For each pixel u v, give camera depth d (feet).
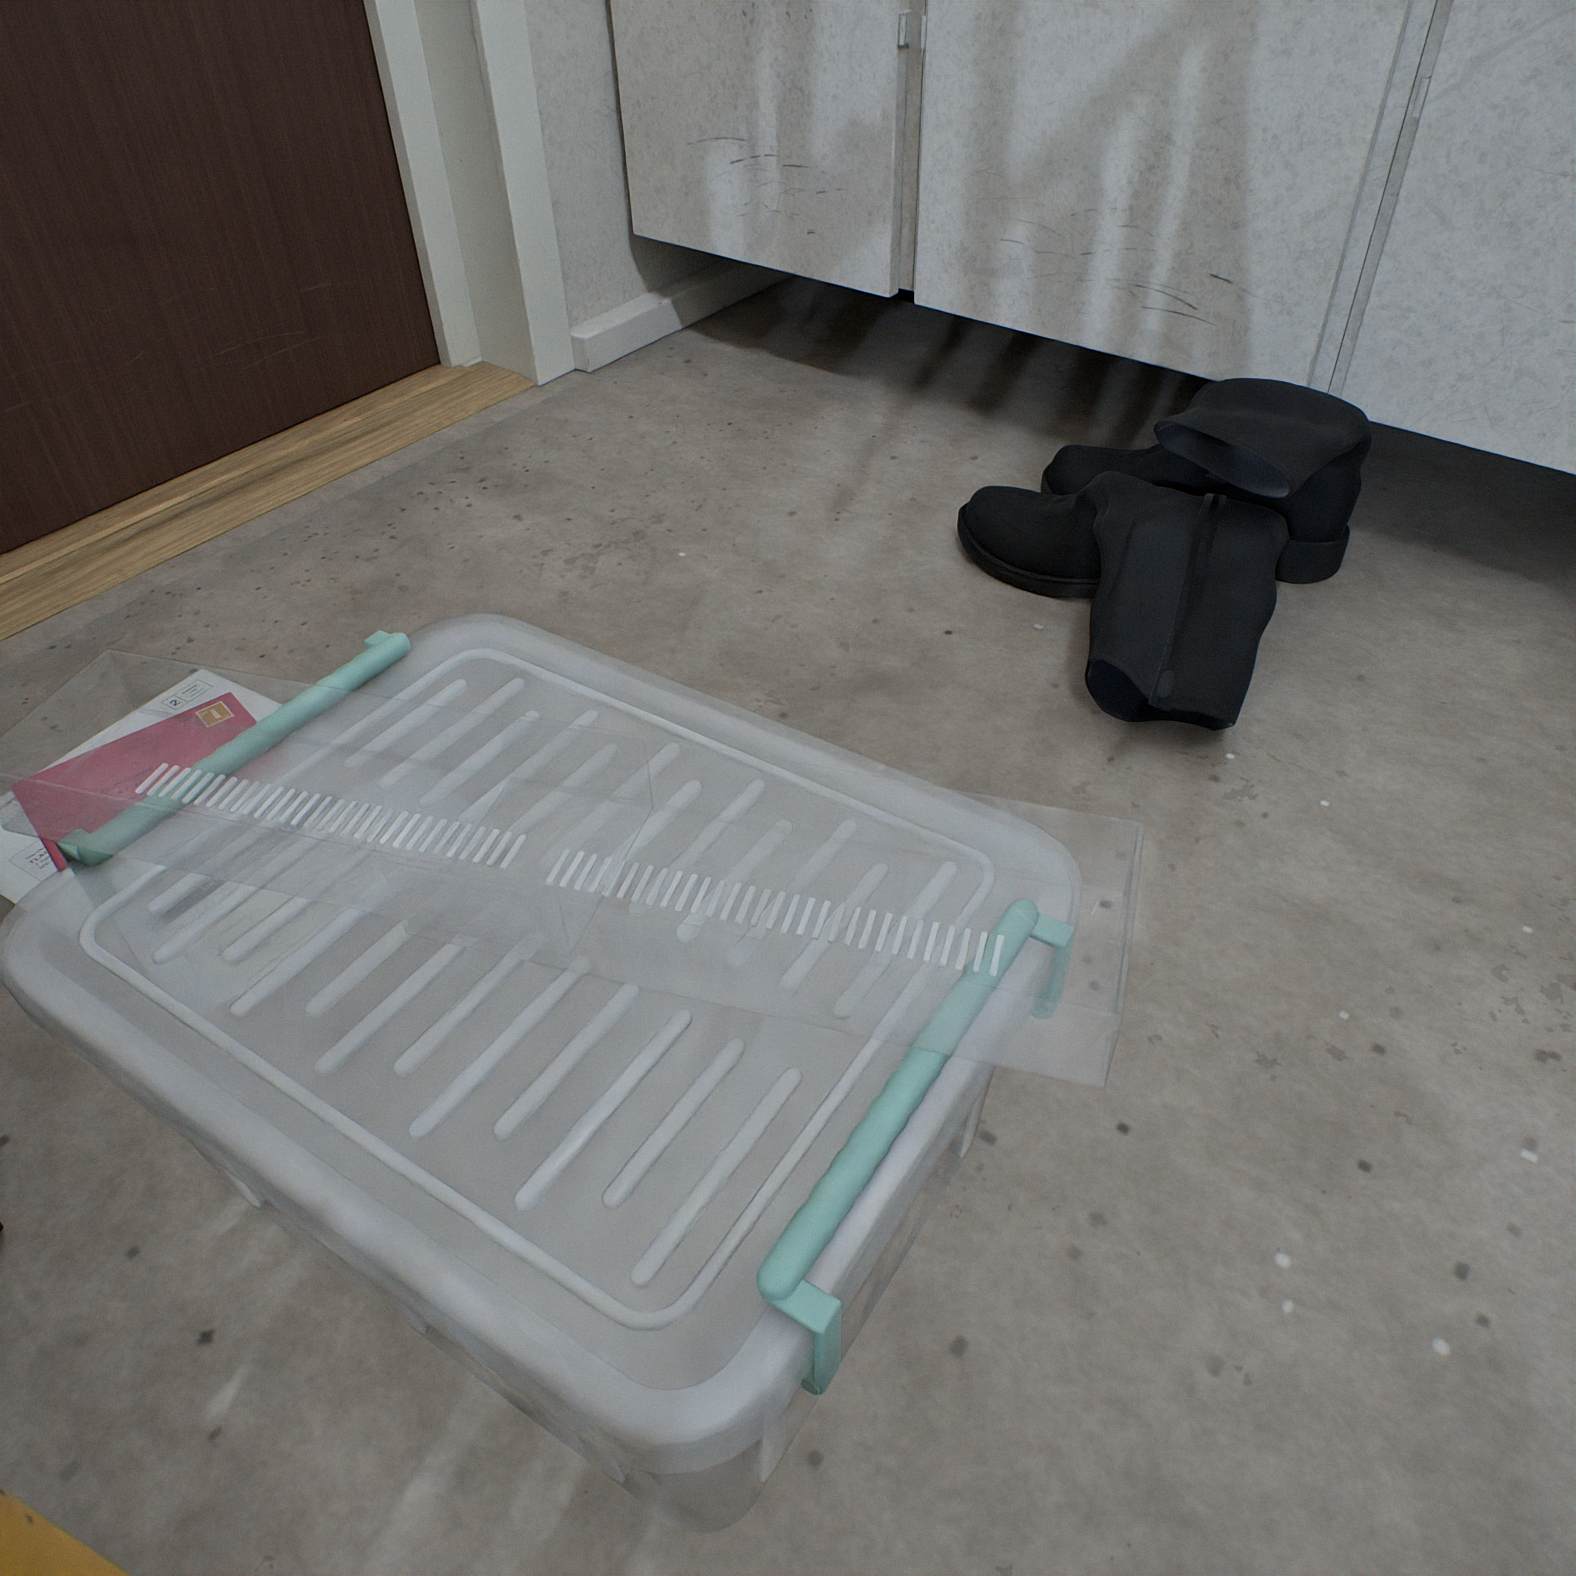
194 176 3.505
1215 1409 1.730
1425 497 3.670
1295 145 2.937
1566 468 2.955
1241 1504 1.637
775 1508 1.647
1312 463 2.803
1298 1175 2.002
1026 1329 1.823
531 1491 1.668
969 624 3.209
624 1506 1.652
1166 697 2.704
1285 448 2.800
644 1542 1.618
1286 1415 1.721
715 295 4.829
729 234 4.153
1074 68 3.157
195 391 3.768
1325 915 2.426
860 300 4.955
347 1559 1.608
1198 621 2.801
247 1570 1.599
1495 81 2.622
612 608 3.299
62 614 3.337
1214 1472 1.668
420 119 3.926
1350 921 2.413
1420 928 2.395
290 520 3.698
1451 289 2.899
